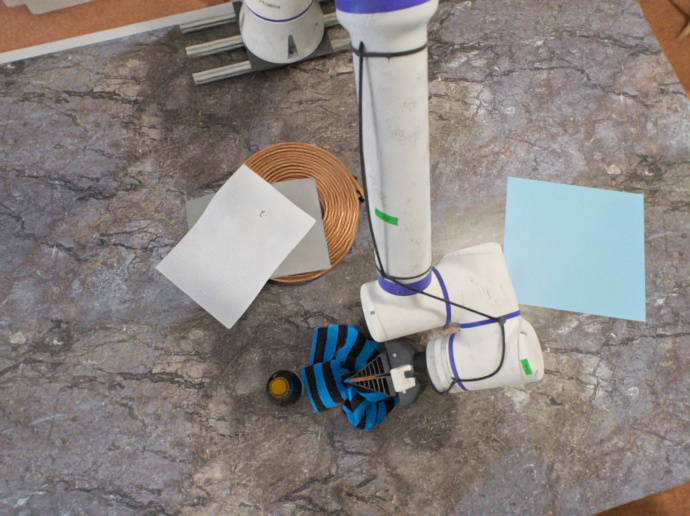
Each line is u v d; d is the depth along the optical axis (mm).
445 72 1247
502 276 831
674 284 1122
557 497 1005
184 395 1039
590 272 1124
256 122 1201
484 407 1046
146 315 1079
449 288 818
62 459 1003
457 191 1168
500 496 1003
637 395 1059
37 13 2304
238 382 1048
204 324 1077
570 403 1052
